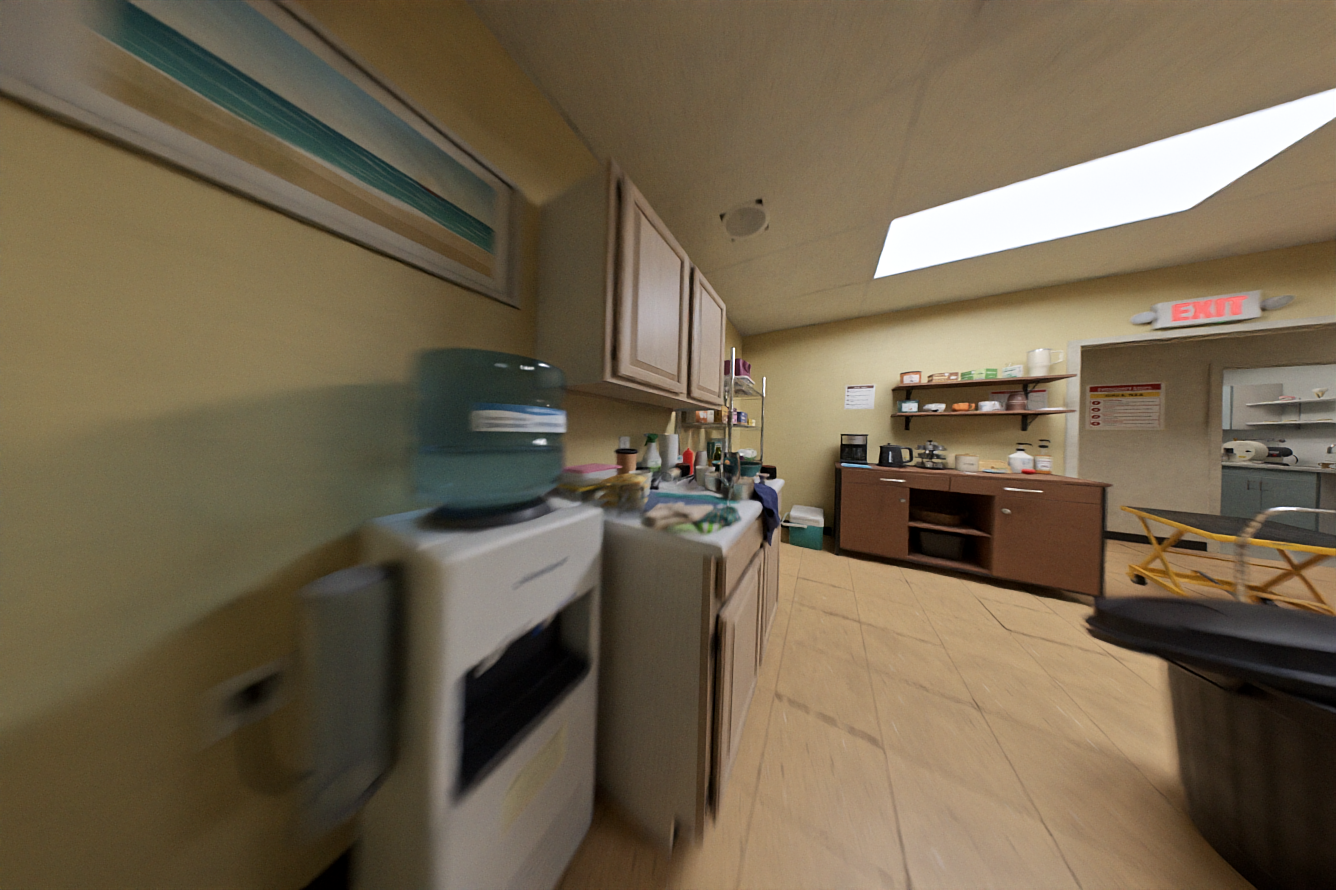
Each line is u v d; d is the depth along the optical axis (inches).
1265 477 110.07
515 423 18.82
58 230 12.70
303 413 18.79
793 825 24.86
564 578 20.91
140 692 14.48
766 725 33.40
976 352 80.27
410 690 15.63
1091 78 31.34
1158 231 53.81
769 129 37.13
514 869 17.97
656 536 23.74
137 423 14.26
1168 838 24.45
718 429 90.61
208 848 16.21
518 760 18.03
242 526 16.91
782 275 70.85
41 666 12.62
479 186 27.62
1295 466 111.10
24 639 12.34
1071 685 39.57
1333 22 26.88
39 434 12.49
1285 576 54.96
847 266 66.68
